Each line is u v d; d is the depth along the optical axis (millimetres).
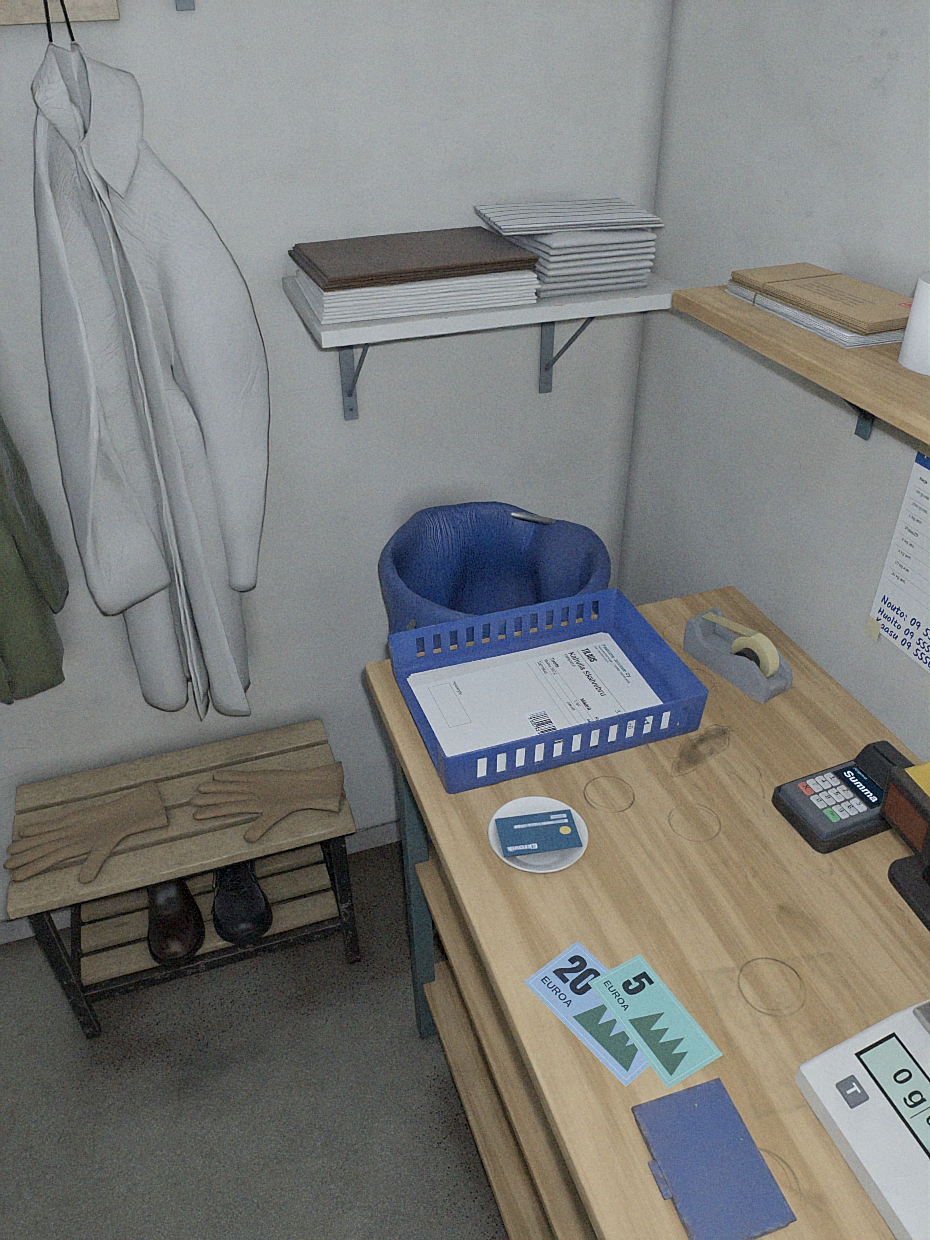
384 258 1213
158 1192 1523
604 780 1077
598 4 1315
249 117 1250
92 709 1694
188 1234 1468
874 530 1173
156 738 1779
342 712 1899
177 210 1194
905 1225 650
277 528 1616
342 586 1729
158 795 1683
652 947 887
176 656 1579
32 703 1645
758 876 956
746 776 1079
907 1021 755
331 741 1933
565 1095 767
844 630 1270
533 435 1685
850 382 825
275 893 1850
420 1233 1470
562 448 1722
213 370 1303
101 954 1732
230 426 1351
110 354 1262
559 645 1286
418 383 1554
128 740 1759
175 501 1389
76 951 1762
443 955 1909
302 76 1244
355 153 1321
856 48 1031
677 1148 714
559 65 1345
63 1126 1614
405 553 1608
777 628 1327
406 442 1608
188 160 1255
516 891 945
